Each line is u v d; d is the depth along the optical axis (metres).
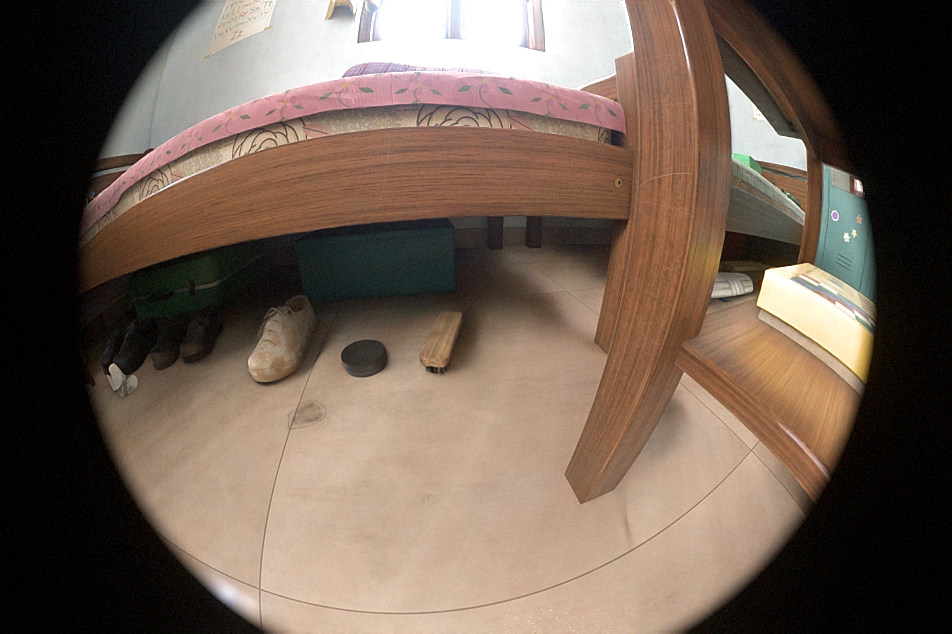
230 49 0.524
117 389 0.167
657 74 0.095
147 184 0.182
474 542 0.181
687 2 0.053
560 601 0.114
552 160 0.311
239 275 0.673
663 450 0.252
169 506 0.090
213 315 0.465
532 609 0.110
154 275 0.451
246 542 0.119
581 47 0.914
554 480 0.243
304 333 0.460
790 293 0.116
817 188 0.189
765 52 0.075
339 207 0.279
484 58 0.884
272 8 0.496
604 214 0.355
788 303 0.118
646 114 0.115
